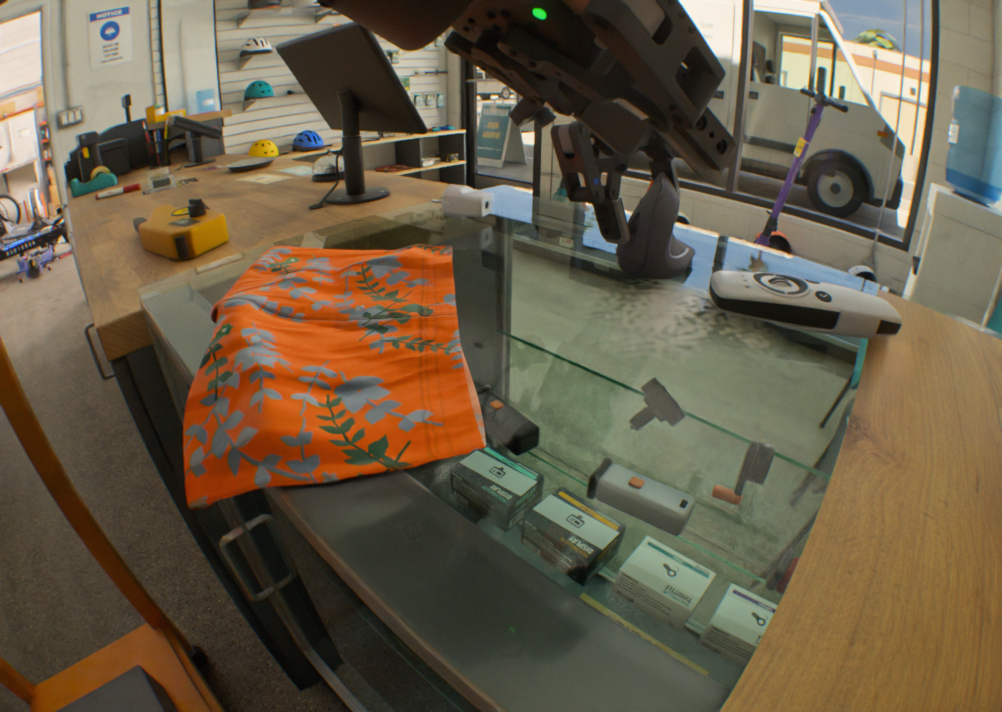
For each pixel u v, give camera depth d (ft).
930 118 6.053
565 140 1.062
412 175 13.293
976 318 4.022
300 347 0.905
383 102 2.155
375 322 1.034
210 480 0.658
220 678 2.849
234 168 3.648
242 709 2.661
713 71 0.451
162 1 7.285
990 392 0.762
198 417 0.730
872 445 0.665
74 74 6.695
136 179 4.146
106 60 7.085
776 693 0.358
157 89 8.170
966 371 0.843
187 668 2.319
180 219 1.861
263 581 1.940
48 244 13.241
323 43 1.989
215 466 0.672
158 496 4.425
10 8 4.843
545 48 0.500
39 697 1.733
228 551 1.547
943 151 5.997
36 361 6.725
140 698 1.785
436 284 1.208
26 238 11.598
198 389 0.773
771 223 7.219
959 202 3.793
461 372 0.867
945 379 0.820
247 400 0.727
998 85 4.316
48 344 7.273
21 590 3.014
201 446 0.695
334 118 2.571
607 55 0.976
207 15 8.164
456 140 13.862
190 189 3.184
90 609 3.097
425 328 1.009
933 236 4.180
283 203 2.508
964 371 0.844
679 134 0.572
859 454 0.650
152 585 3.477
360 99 2.245
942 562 0.442
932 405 0.743
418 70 12.789
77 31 6.303
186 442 0.702
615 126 0.756
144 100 8.106
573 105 0.724
